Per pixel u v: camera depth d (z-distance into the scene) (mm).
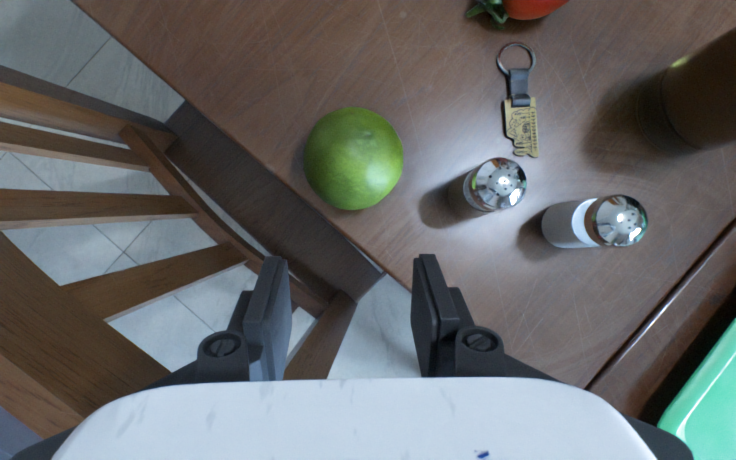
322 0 353
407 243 347
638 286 344
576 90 348
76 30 1130
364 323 1103
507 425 72
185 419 74
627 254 345
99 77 1127
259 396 78
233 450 68
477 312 345
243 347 111
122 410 76
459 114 349
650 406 342
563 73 349
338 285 651
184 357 1106
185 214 503
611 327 343
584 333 344
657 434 96
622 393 342
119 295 300
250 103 351
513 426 72
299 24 353
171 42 353
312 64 352
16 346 200
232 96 352
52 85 446
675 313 343
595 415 75
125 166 496
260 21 353
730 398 338
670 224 345
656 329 343
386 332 1101
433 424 72
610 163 347
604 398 342
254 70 352
